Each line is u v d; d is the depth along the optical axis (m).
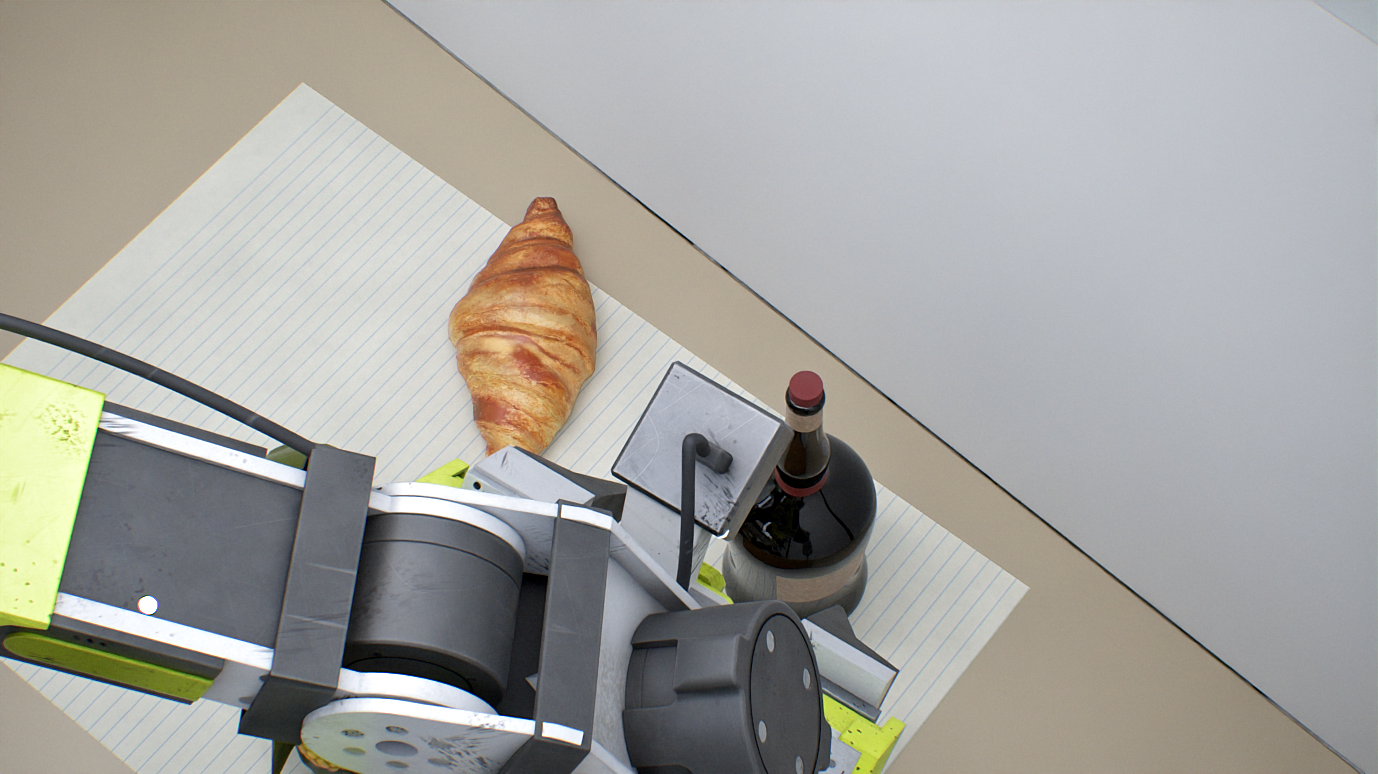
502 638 0.678
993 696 1.000
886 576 1.025
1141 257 0.851
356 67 1.148
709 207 1.067
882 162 0.934
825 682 0.824
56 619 0.623
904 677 1.003
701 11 0.956
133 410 0.656
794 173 0.991
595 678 0.667
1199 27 0.743
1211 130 0.773
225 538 0.655
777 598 0.981
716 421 0.756
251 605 0.651
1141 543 0.991
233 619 0.647
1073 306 0.905
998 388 0.990
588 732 0.659
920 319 0.998
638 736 0.694
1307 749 0.992
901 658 1.007
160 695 0.659
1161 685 1.004
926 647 1.010
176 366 1.066
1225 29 0.735
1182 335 0.865
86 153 1.120
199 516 0.655
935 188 0.919
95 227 1.101
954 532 1.036
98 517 0.642
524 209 1.111
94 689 0.991
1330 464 0.853
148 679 0.646
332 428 1.053
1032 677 1.004
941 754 0.987
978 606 1.019
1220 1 0.728
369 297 1.086
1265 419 0.863
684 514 0.723
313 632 0.650
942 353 1.004
